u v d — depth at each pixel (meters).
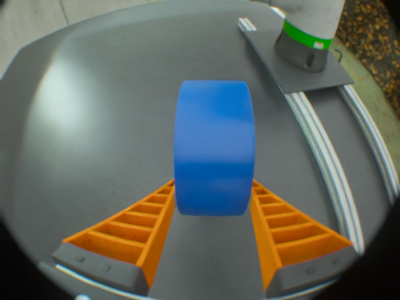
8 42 0.762
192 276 0.221
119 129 0.390
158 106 0.421
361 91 1.507
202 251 0.248
